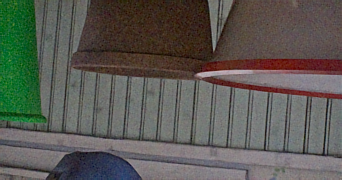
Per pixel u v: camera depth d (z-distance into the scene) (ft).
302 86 1.430
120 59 1.442
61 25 8.799
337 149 7.255
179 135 8.012
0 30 1.227
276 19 1.000
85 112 8.555
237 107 7.750
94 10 1.513
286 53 0.961
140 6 1.464
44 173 8.581
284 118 7.517
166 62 1.443
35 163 8.788
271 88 1.401
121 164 0.406
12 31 1.243
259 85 1.384
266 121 7.610
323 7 0.956
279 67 0.946
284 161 7.432
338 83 1.439
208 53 1.514
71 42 8.717
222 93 7.835
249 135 7.674
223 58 1.058
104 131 8.424
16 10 1.255
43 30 8.910
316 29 0.950
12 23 1.245
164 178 8.031
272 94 7.603
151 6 1.464
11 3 1.248
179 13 1.476
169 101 8.097
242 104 7.729
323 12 0.953
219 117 7.829
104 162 0.402
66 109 8.677
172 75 1.687
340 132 7.256
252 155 7.585
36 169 8.776
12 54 1.237
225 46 1.086
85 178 0.393
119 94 8.376
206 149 7.811
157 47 1.449
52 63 8.812
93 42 1.485
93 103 8.517
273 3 1.016
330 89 1.448
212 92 7.891
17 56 1.245
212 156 7.775
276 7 1.008
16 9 1.255
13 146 8.953
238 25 1.072
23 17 1.268
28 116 1.243
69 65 8.703
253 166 7.651
